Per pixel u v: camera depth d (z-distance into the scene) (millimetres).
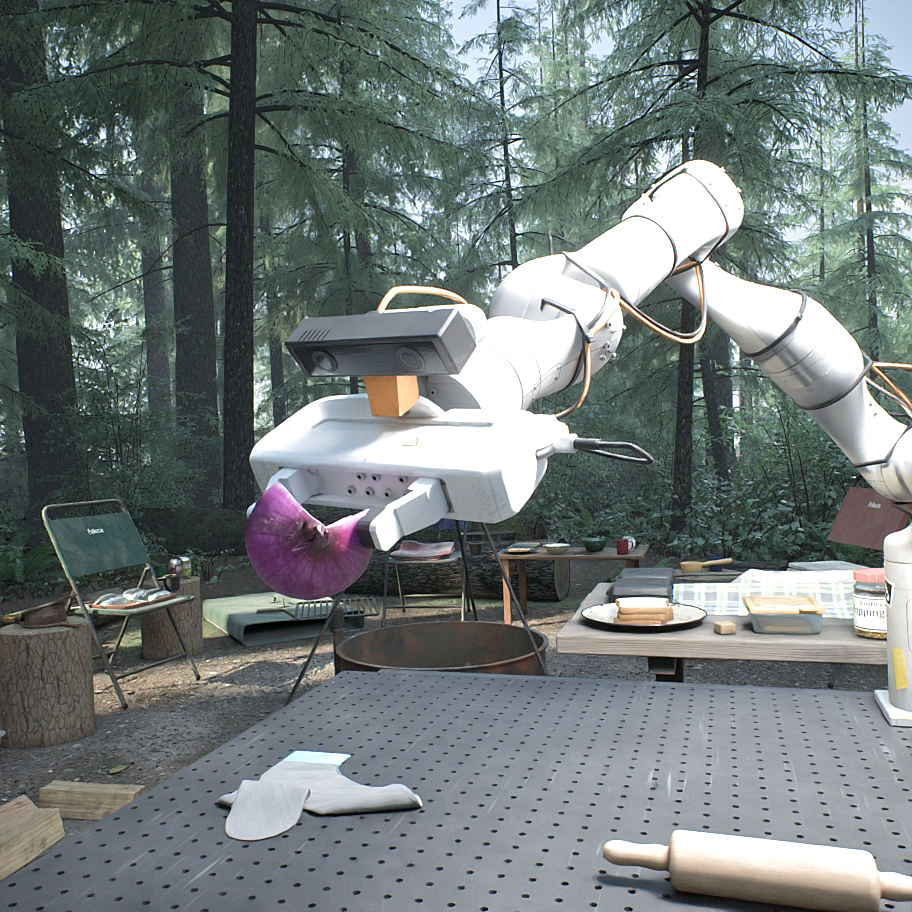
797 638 1625
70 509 11003
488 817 793
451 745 989
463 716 1090
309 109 9524
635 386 14020
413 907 644
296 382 17746
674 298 14155
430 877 687
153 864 728
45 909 664
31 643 3443
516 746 975
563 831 759
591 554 5154
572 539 9459
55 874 719
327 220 13362
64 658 3487
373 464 507
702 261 903
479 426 517
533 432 496
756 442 15886
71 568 4035
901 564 1014
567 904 640
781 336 936
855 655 1570
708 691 1161
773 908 627
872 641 1583
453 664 4088
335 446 543
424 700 1166
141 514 9879
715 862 631
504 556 5271
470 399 600
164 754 3305
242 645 5130
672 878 641
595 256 729
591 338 638
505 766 918
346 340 517
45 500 9744
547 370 625
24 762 3292
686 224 819
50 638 3465
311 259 17523
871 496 4166
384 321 513
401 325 501
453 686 1228
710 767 894
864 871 603
